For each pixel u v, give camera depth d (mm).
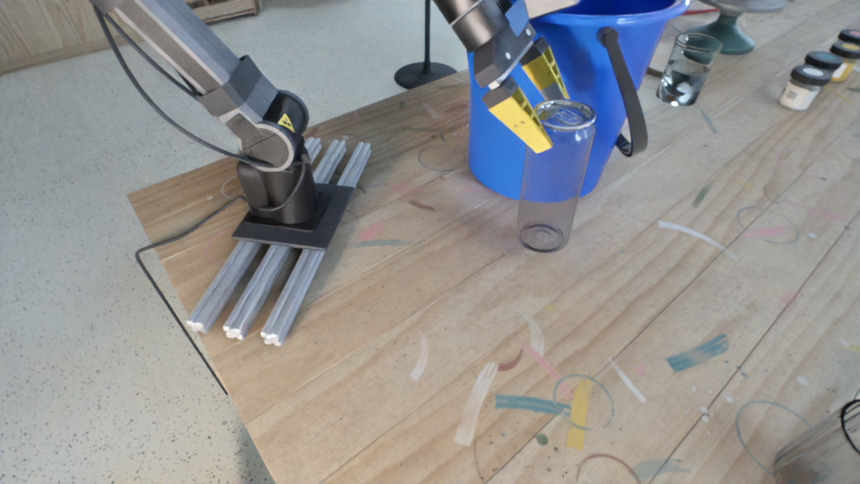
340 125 810
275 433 410
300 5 3711
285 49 3021
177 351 1333
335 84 2629
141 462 1103
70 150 2131
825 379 446
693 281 541
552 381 446
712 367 456
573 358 465
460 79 947
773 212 633
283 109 496
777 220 620
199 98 453
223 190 672
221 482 1071
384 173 702
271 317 479
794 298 521
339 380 448
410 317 503
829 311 507
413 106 861
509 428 413
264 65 2832
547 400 432
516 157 602
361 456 395
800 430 409
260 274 525
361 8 3645
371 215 630
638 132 517
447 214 631
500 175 639
